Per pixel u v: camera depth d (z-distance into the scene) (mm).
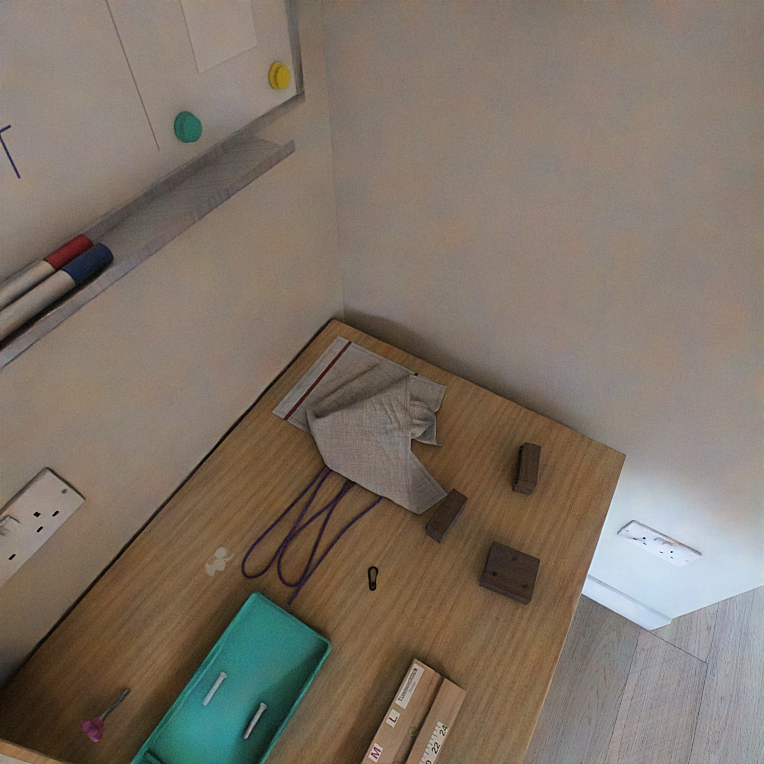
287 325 847
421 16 532
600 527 721
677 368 684
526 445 759
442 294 833
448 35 532
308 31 583
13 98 341
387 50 580
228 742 555
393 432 794
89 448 564
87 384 523
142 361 581
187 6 426
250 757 547
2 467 471
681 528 939
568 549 701
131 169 451
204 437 769
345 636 629
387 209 762
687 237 550
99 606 644
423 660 613
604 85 487
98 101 396
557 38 479
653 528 989
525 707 583
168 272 557
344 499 744
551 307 728
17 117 349
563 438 813
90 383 526
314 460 783
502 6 484
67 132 385
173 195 490
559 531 717
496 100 556
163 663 606
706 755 1139
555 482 764
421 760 534
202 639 624
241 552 693
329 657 614
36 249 404
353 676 602
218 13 456
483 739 563
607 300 668
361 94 642
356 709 580
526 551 699
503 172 615
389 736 547
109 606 645
